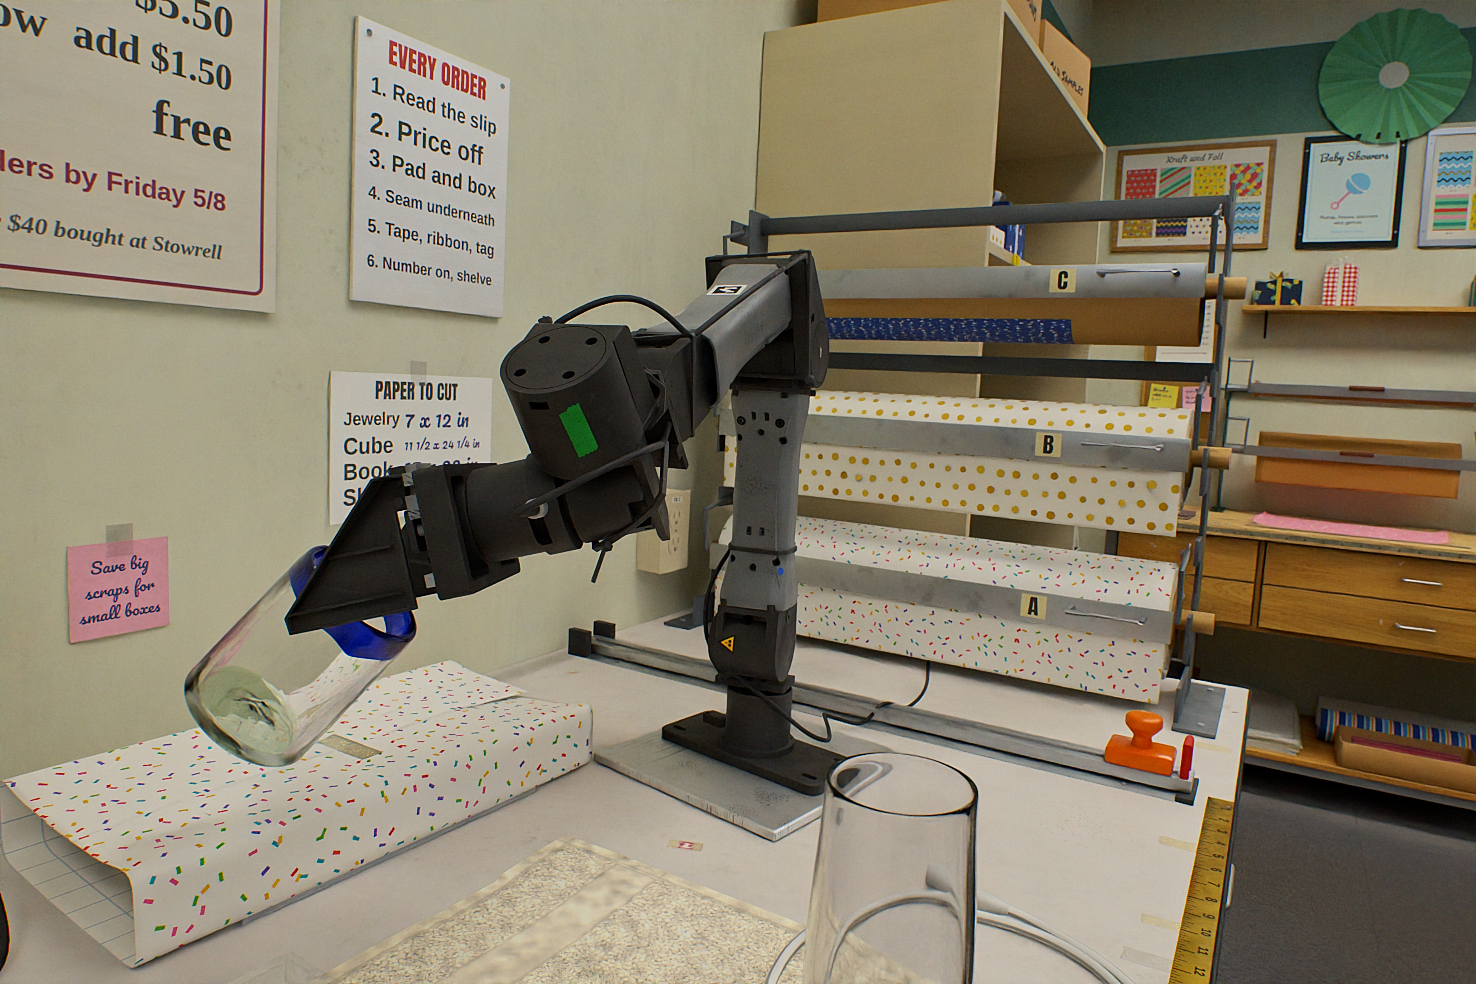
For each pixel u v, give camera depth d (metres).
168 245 0.732
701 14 1.346
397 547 0.496
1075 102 1.934
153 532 0.749
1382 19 3.108
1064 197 2.085
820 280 1.240
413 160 0.929
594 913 0.597
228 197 0.770
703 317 0.642
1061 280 1.080
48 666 0.689
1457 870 2.531
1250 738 3.016
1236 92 3.376
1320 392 3.001
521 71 1.053
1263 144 3.330
